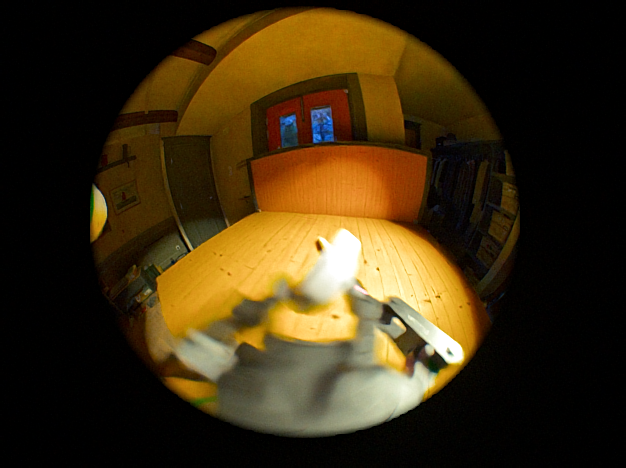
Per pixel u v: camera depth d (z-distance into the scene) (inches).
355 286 2.84
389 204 31.64
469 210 19.36
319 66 15.10
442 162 35.35
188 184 48.05
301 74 19.64
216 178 69.03
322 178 36.44
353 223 33.75
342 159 31.32
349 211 38.20
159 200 35.87
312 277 3.09
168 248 44.01
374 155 27.00
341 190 36.02
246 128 43.29
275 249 24.67
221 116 35.83
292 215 43.89
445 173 35.65
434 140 37.15
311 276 3.10
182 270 15.67
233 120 42.65
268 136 48.37
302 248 24.52
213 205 70.74
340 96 28.14
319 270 3.17
